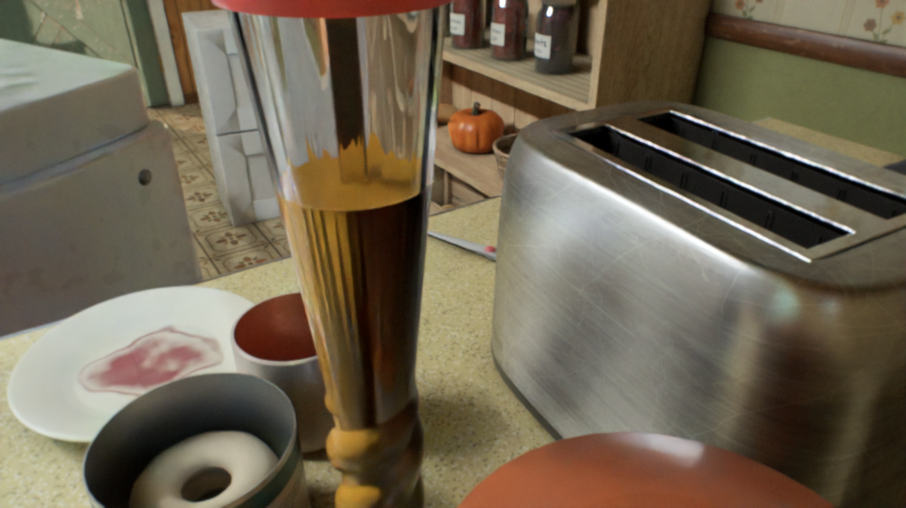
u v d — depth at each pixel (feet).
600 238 1.144
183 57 12.989
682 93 4.908
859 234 0.974
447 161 6.427
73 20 11.783
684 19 4.581
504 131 7.071
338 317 0.722
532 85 4.973
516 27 5.417
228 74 7.882
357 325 0.726
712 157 1.234
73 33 11.865
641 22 4.369
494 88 7.008
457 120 6.488
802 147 1.285
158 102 13.094
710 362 0.989
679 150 1.265
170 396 1.240
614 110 1.486
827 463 0.952
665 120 1.478
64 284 3.143
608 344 1.187
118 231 3.354
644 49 4.492
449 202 8.178
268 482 1.044
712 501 0.682
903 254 0.930
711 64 4.803
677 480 0.709
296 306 1.523
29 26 11.503
